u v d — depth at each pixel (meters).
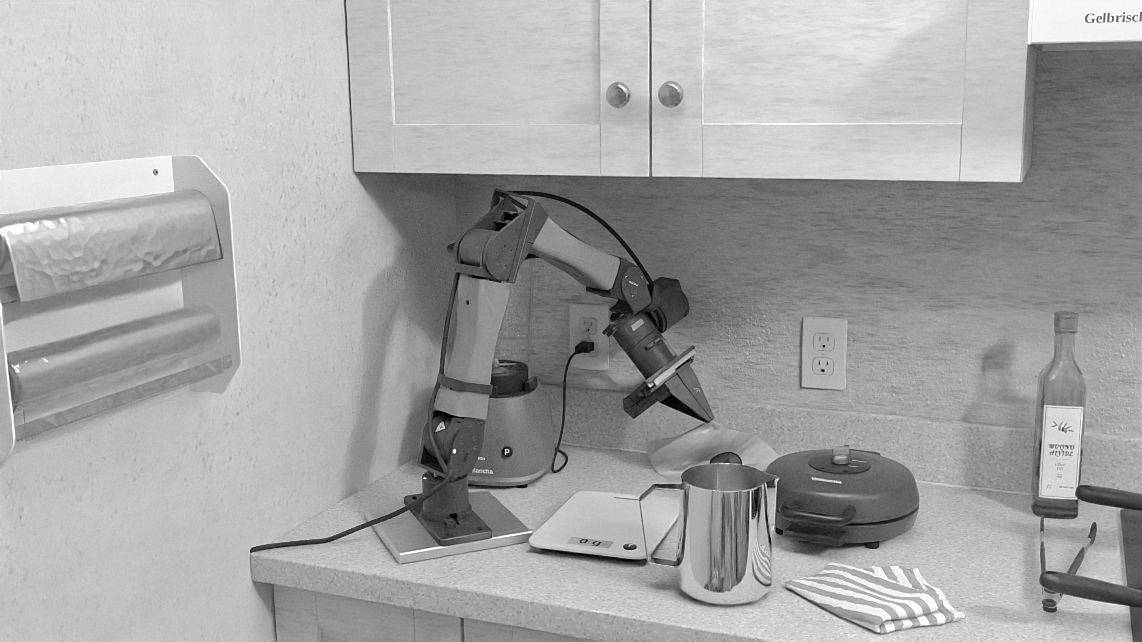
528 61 1.650
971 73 1.426
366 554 1.600
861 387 1.874
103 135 1.322
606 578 1.510
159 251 1.300
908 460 1.847
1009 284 1.760
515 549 1.608
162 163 1.406
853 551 1.583
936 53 1.444
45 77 1.243
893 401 1.858
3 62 1.193
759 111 1.540
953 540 1.615
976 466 1.809
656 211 1.950
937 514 1.712
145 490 1.417
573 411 2.055
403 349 1.955
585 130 1.629
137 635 1.420
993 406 1.801
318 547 1.626
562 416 1.961
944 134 1.451
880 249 1.823
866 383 1.869
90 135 1.305
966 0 1.420
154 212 1.302
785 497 1.608
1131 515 1.680
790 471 1.646
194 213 1.357
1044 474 1.677
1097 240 1.703
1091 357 1.735
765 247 1.891
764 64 1.526
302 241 1.678
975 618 1.383
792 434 1.912
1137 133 1.658
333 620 1.626
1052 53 1.681
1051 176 1.711
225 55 1.503
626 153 1.612
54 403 1.277
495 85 1.676
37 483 1.266
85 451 1.326
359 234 1.813
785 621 1.383
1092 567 1.520
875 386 1.865
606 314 2.013
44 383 1.182
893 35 1.459
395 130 1.742
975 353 1.797
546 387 2.068
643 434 2.013
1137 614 1.373
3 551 1.230
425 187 1.989
